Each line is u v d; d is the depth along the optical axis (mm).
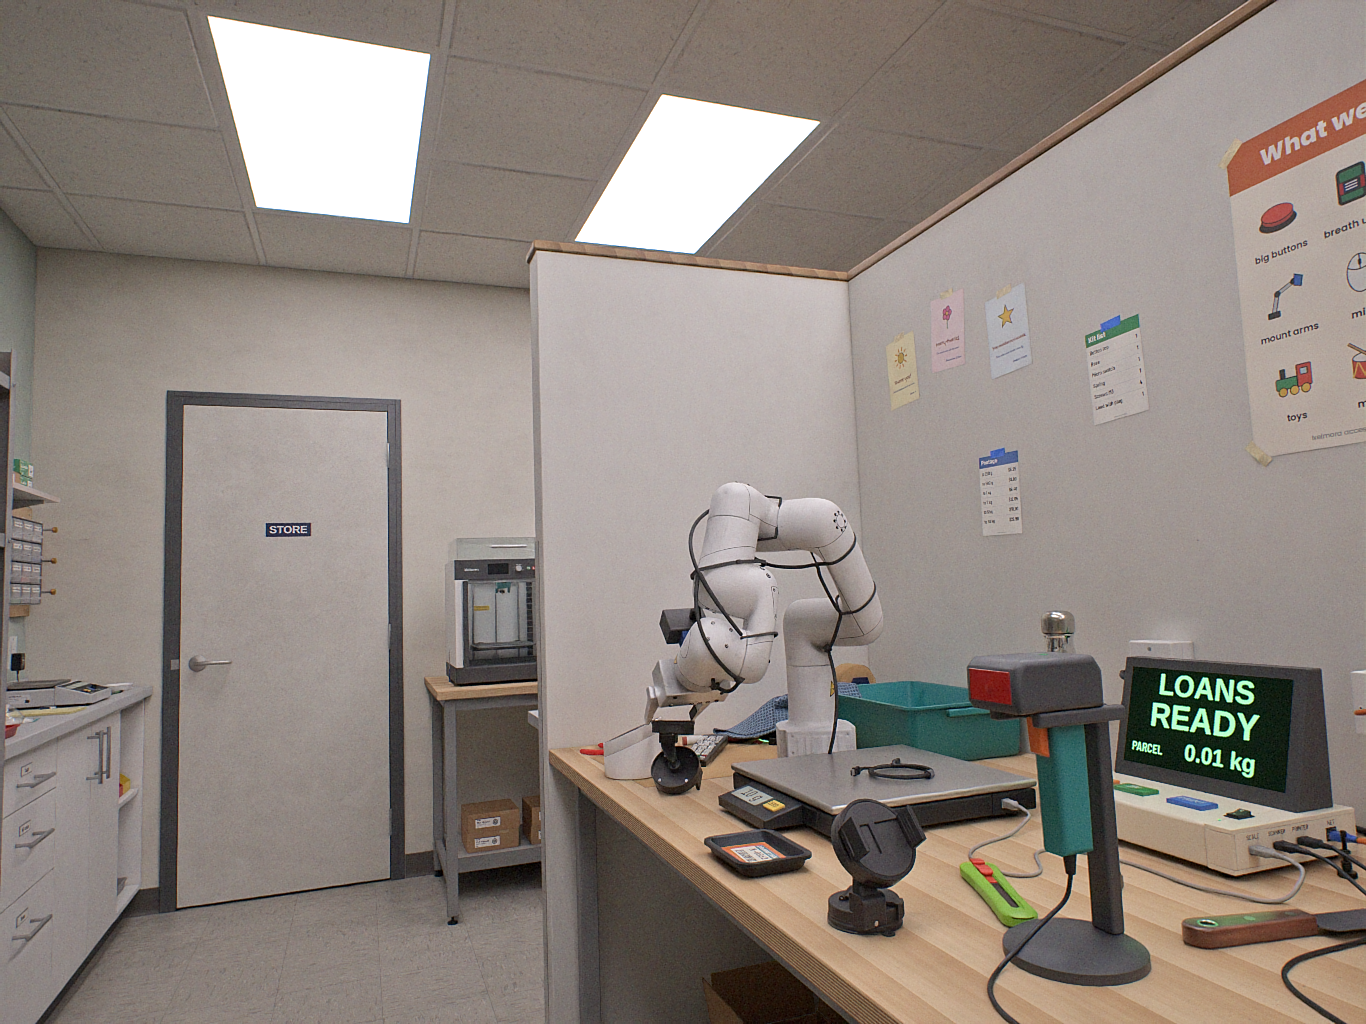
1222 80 1192
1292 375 1104
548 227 3567
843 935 769
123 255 3683
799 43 2419
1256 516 1149
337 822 3751
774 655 1946
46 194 3129
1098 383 1393
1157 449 1292
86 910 2796
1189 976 667
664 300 1935
